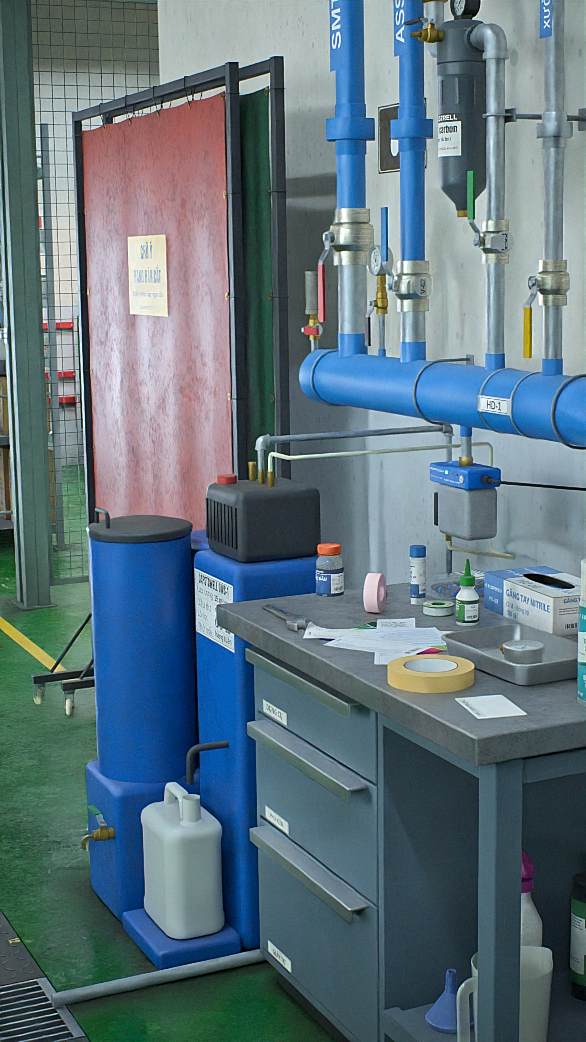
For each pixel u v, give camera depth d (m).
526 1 2.929
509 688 2.227
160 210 4.002
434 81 3.263
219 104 3.589
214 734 3.095
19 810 3.882
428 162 3.315
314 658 2.437
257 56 4.070
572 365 2.899
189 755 2.996
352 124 3.145
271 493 2.962
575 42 2.800
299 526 2.992
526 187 2.986
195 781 3.209
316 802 2.618
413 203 2.970
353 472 3.767
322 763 2.547
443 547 3.399
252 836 2.805
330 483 3.889
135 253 4.190
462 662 2.281
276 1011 2.815
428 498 3.441
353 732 2.464
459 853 2.469
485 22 3.064
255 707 2.834
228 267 3.771
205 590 3.071
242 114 3.617
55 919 3.229
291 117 3.913
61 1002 2.836
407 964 2.458
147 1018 2.796
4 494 7.557
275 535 2.973
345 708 2.405
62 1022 2.798
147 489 4.286
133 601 3.110
